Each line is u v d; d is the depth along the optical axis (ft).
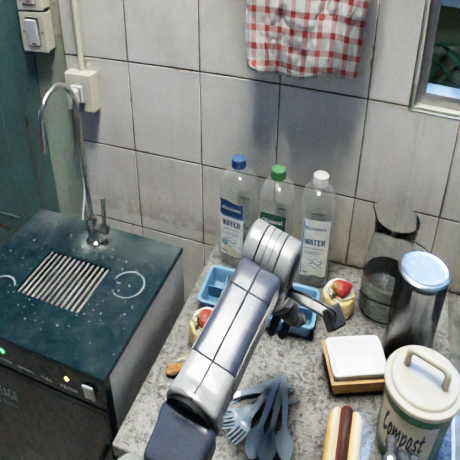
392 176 3.497
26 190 5.052
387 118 3.326
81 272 3.476
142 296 3.293
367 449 2.759
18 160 4.900
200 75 3.703
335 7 2.889
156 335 3.474
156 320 3.432
